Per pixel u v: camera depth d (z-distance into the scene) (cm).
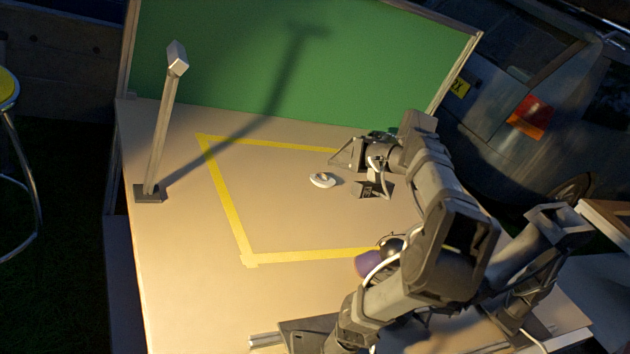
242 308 84.7
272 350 79.8
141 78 128.3
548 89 249.4
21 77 138.6
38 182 177.7
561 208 90.0
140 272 81.9
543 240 85.4
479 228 55.0
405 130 79.2
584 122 257.3
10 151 183.7
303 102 160.5
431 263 52.2
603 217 222.9
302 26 139.1
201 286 85.0
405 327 98.6
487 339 106.8
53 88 145.7
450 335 102.6
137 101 129.6
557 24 253.0
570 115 250.1
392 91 176.2
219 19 126.2
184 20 122.2
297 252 104.3
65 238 161.4
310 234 111.9
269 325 84.0
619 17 320.7
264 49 139.0
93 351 132.9
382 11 148.0
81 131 215.4
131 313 125.6
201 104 142.9
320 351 79.6
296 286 95.2
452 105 293.7
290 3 132.1
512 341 106.0
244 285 89.5
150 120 124.3
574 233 83.3
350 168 86.8
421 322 95.9
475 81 276.2
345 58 155.0
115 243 143.2
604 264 290.7
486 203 349.1
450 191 56.5
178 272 85.4
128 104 126.3
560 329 123.1
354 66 159.2
